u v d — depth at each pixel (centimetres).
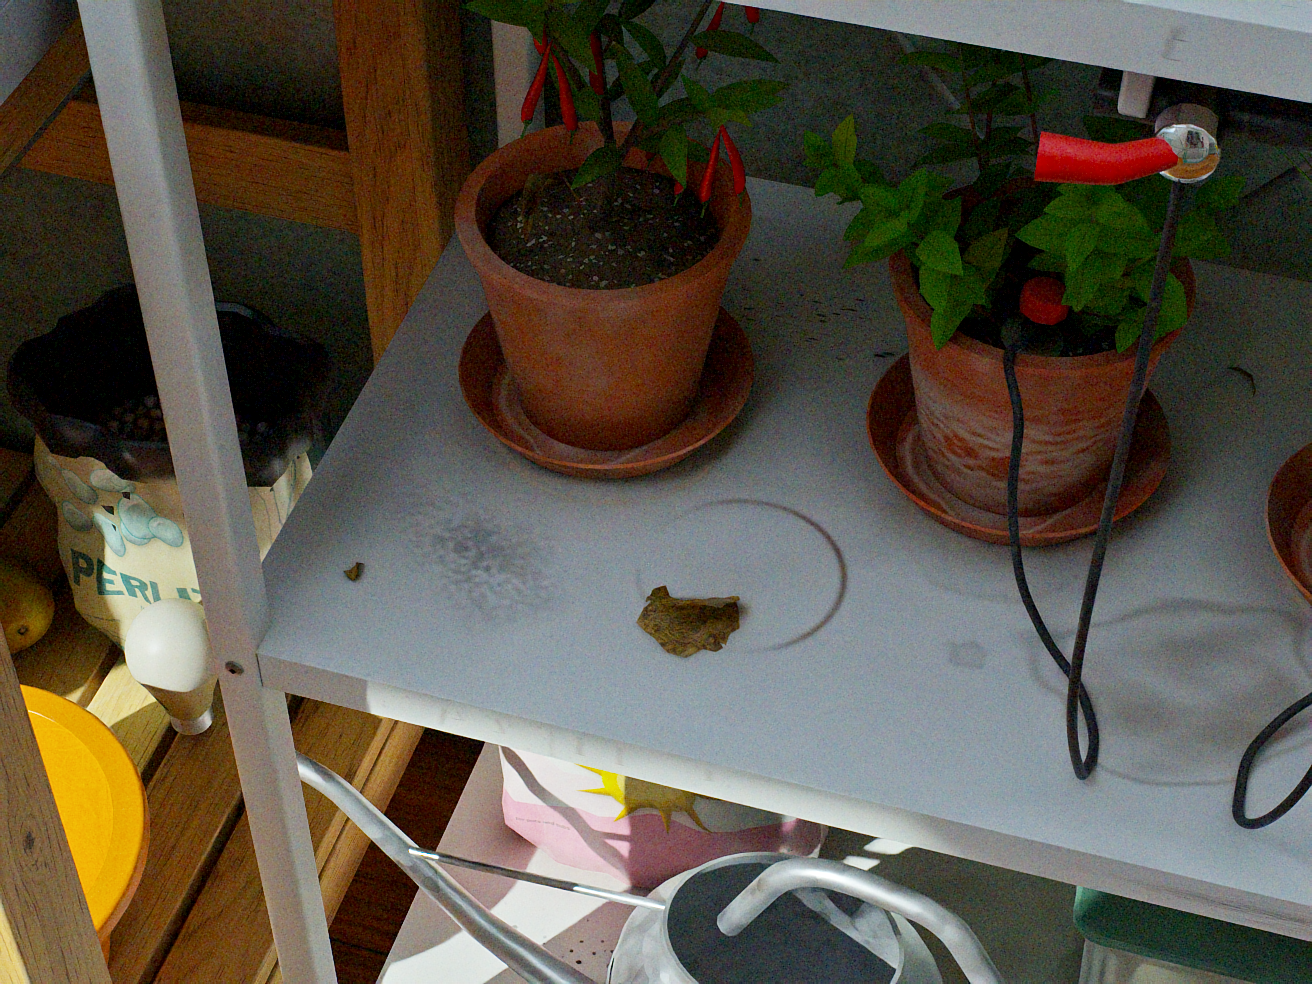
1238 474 109.2
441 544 105.9
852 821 96.9
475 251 102.2
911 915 112.5
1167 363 114.8
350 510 107.4
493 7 94.8
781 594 103.7
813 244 121.4
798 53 122.1
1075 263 90.0
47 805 94.8
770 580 104.3
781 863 115.1
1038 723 98.4
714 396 112.4
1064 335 100.3
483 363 112.9
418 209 127.6
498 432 108.3
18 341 157.6
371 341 136.2
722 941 133.2
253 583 99.2
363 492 108.3
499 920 129.5
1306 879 92.7
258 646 101.4
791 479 108.9
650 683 100.0
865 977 132.0
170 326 87.8
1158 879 93.5
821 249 121.1
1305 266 121.8
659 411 108.1
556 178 100.7
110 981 105.1
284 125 132.2
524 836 142.2
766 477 109.0
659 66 100.4
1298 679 100.2
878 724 98.4
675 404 108.7
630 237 104.4
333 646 101.5
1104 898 109.9
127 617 143.5
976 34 68.4
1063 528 106.1
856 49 120.9
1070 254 90.2
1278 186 114.6
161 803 138.8
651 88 97.6
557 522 106.9
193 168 134.8
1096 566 83.8
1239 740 97.8
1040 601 103.4
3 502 156.8
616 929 140.1
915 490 107.8
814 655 101.1
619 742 97.9
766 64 123.2
